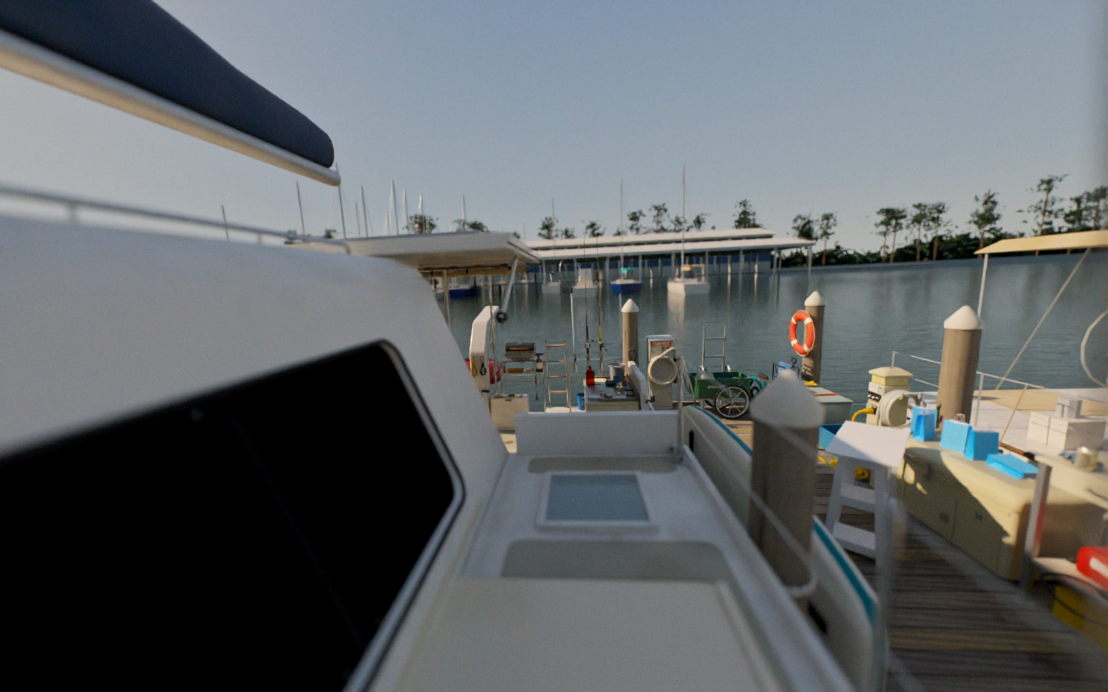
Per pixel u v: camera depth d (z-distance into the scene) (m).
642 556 1.585
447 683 1.093
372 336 1.638
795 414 1.487
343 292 1.552
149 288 0.855
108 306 0.771
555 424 2.519
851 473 3.490
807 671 1.100
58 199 0.959
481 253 3.129
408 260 3.513
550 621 1.279
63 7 2.108
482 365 5.635
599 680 1.084
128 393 0.751
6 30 1.985
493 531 1.792
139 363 0.789
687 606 1.314
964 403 3.611
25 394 0.621
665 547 1.631
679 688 1.054
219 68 3.046
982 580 2.652
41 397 0.637
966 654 2.157
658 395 6.206
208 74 2.938
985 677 2.033
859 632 1.616
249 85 3.355
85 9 2.202
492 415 5.784
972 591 2.571
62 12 2.105
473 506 1.858
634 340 6.164
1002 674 2.043
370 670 0.998
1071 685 1.975
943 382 3.697
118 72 2.444
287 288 1.260
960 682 2.014
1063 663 2.084
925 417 3.331
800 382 1.543
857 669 1.634
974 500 2.787
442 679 1.105
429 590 1.326
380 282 1.879
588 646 1.186
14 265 0.675
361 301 1.658
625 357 6.252
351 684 0.962
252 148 3.411
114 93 2.388
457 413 2.116
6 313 0.632
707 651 1.154
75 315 0.717
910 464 3.321
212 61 2.987
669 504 1.939
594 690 1.058
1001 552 2.618
